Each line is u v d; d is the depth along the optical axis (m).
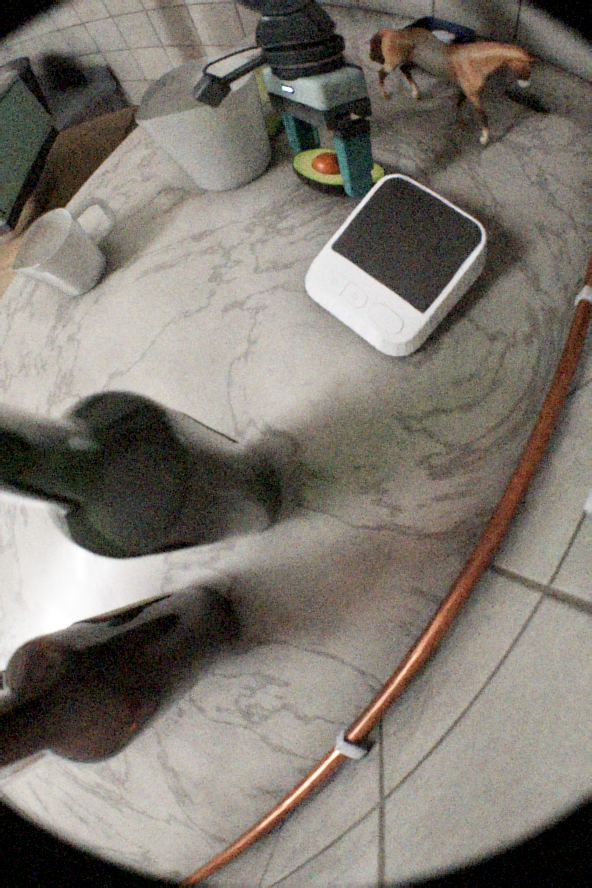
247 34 0.689
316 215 0.412
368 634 0.326
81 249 0.387
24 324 0.451
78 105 0.994
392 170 0.412
